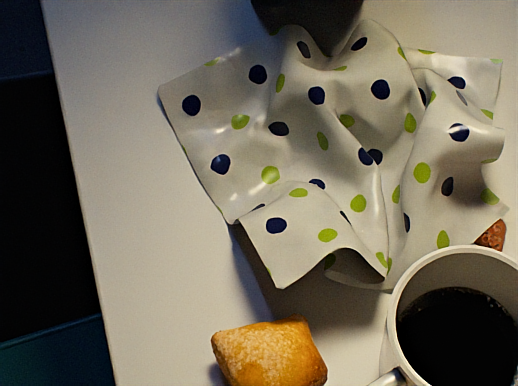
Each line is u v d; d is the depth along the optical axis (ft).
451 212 2.422
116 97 2.583
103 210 2.494
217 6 2.659
